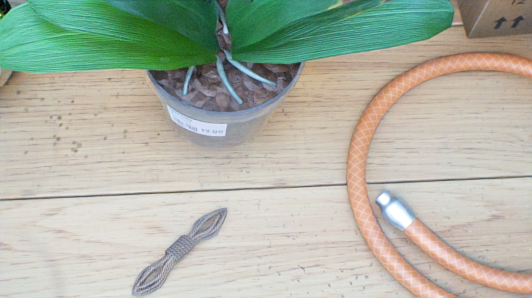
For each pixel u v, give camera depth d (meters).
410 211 0.653
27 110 0.690
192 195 0.668
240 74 0.607
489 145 0.699
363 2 0.558
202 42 0.562
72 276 0.637
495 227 0.670
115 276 0.639
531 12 0.710
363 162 0.672
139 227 0.655
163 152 0.681
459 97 0.715
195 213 0.662
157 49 0.586
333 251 0.655
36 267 0.639
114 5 0.528
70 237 0.649
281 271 0.647
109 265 0.642
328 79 0.716
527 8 0.703
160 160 0.678
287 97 0.707
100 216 0.657
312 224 0.663
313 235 0.660
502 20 0.716
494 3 0.690
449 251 0.642
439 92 0.716
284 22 0.549
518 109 0.713
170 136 0.687
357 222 0.657
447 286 0.649
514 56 0.718
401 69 0.723
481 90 0.719
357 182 0.664
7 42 0.565
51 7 0.548
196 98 0.599
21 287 0.632
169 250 0.639
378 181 0.682
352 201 0.661
